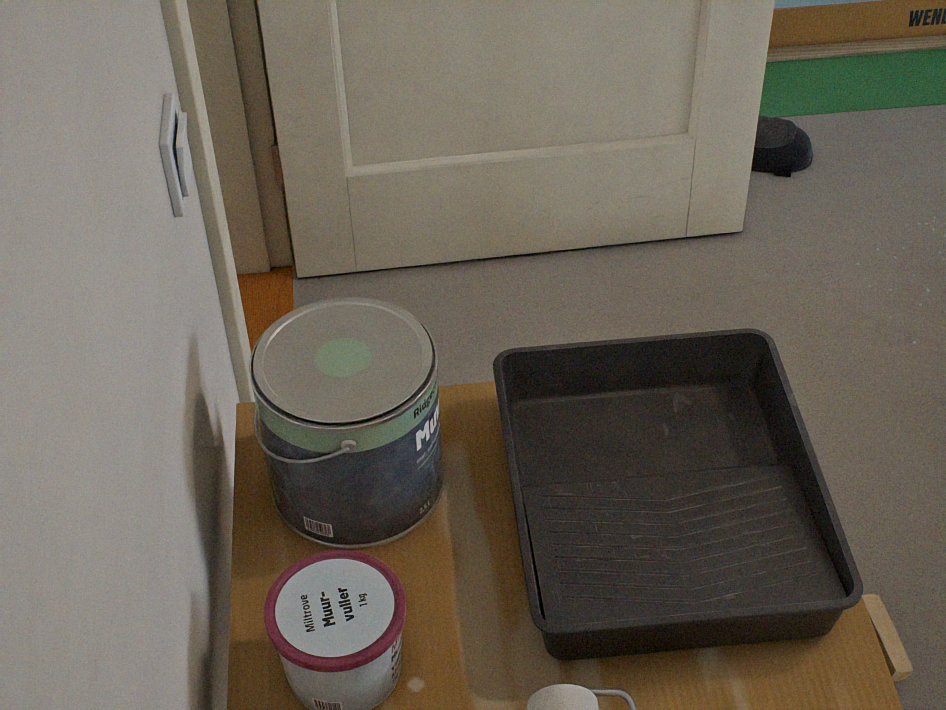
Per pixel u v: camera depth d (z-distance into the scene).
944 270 2.709
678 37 2.481
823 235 2.794
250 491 1.362
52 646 0.723
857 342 2.574
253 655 1.228
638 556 1.238
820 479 1.267
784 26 3.228
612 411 1.419
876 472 2.351
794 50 3.255
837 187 2.902
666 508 1.286
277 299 2.705
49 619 0.721
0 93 0.713
